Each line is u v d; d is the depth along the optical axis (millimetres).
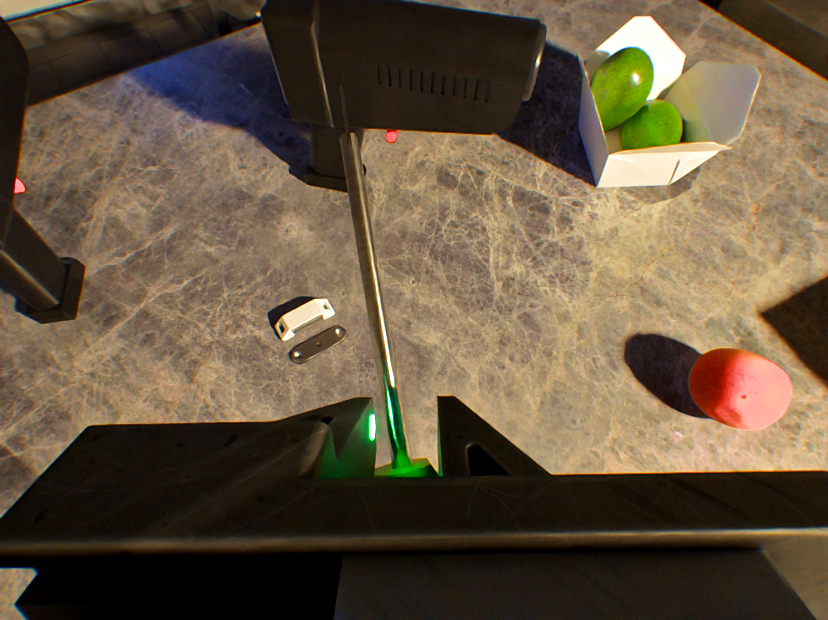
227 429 53
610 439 391
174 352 423
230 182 517
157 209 498
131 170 523
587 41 640
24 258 386
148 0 702
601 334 436
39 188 510
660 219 499
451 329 437
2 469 375
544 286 459
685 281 464
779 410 347
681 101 509
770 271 470
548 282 461
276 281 459
